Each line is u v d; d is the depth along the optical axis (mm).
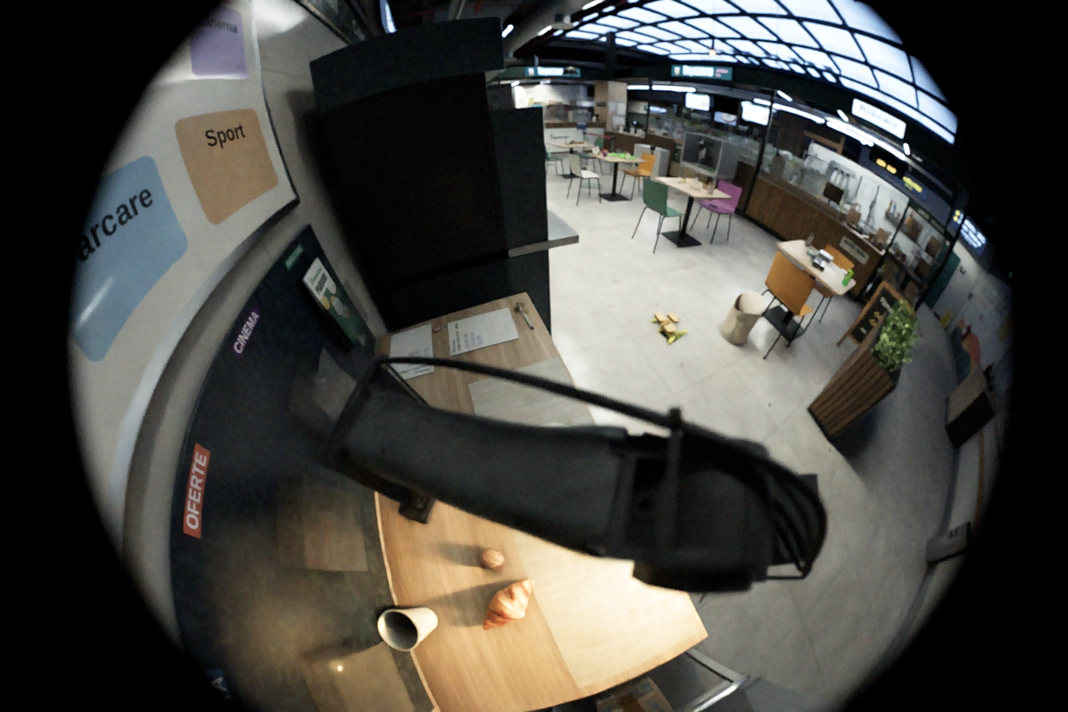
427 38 341
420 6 1974
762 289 2370
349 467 149
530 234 910
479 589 377
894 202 1656
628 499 84
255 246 280
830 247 1632
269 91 206
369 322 789
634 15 2984
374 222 672
